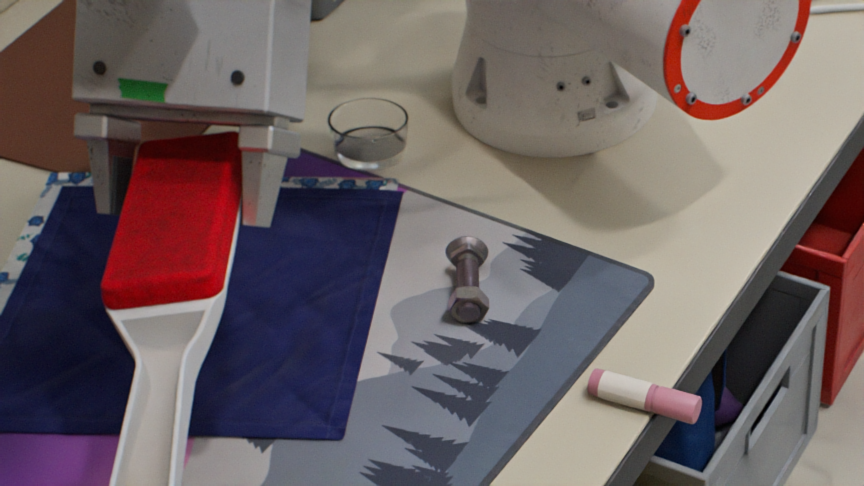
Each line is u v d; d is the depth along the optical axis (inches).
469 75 44.48
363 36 48.70
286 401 37.44
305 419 37.05
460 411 37.51
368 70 47.45
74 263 40.94
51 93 46.14
